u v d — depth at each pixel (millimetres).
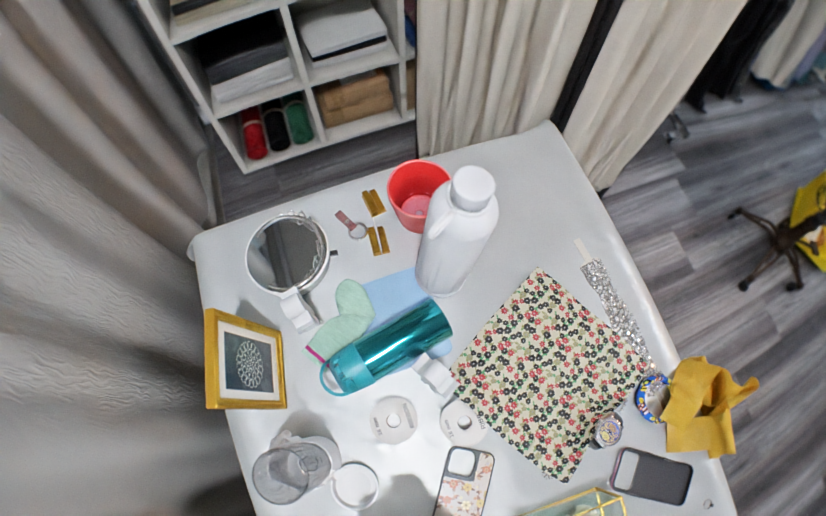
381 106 1669
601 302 684
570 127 944
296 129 1594
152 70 1223
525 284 688
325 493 581
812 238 1443
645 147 1715
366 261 712
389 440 595
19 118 547
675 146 1724
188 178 1405
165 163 1236
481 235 475
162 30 916
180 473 654
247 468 586
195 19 973
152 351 723
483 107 1125
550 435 608
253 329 586
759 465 1224
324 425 618
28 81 528
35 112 575
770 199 1638
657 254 1532
